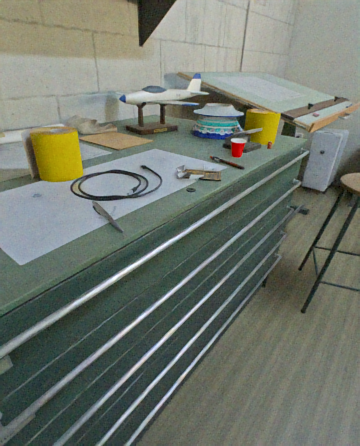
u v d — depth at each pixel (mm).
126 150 956
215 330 1065
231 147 989
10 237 467
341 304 1508
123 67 1390
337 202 1427
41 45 1073
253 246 1082
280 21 2501
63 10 1093
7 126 1075
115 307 519
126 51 1373
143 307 597
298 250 1948
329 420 1011
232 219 821
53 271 396
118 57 1349
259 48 2372
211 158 896
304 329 1358
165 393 875
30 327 351
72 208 565
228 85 1554
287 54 2854
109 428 661
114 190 649
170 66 1637
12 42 999
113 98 1406
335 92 2746
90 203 587
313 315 1436
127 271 454
